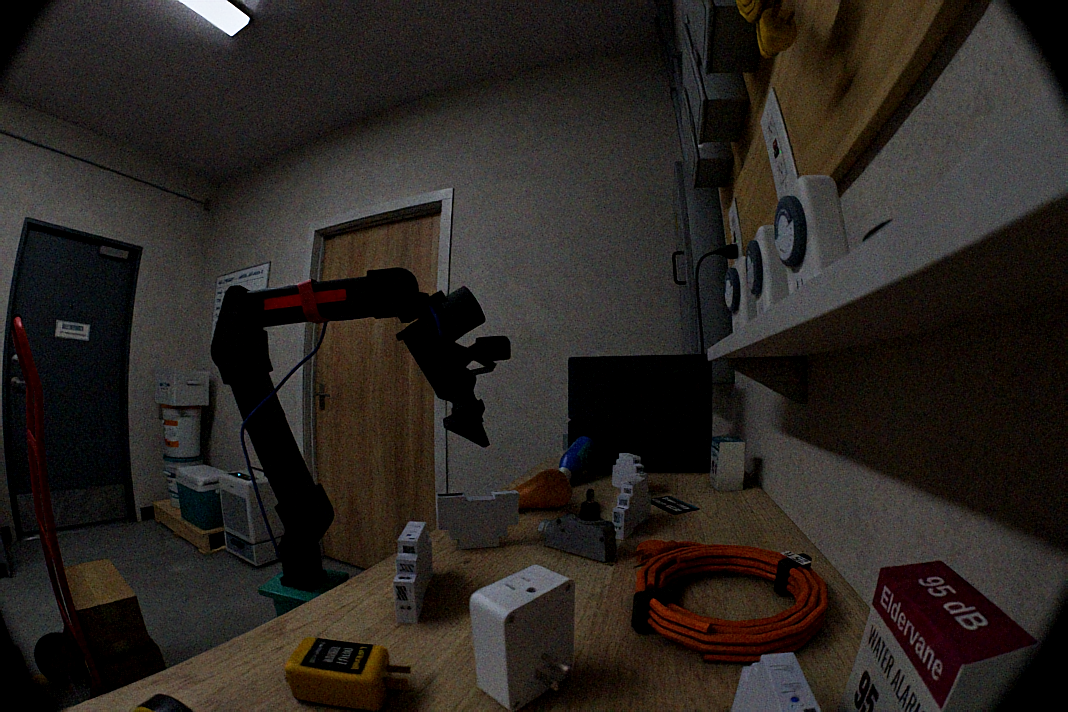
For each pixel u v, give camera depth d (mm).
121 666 523
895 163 212
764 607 274
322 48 1493
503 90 1831
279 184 2348
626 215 1585
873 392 284
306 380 2090
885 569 133
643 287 1542
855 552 279
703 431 821
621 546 454
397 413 1945
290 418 2101
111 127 1537
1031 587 73
